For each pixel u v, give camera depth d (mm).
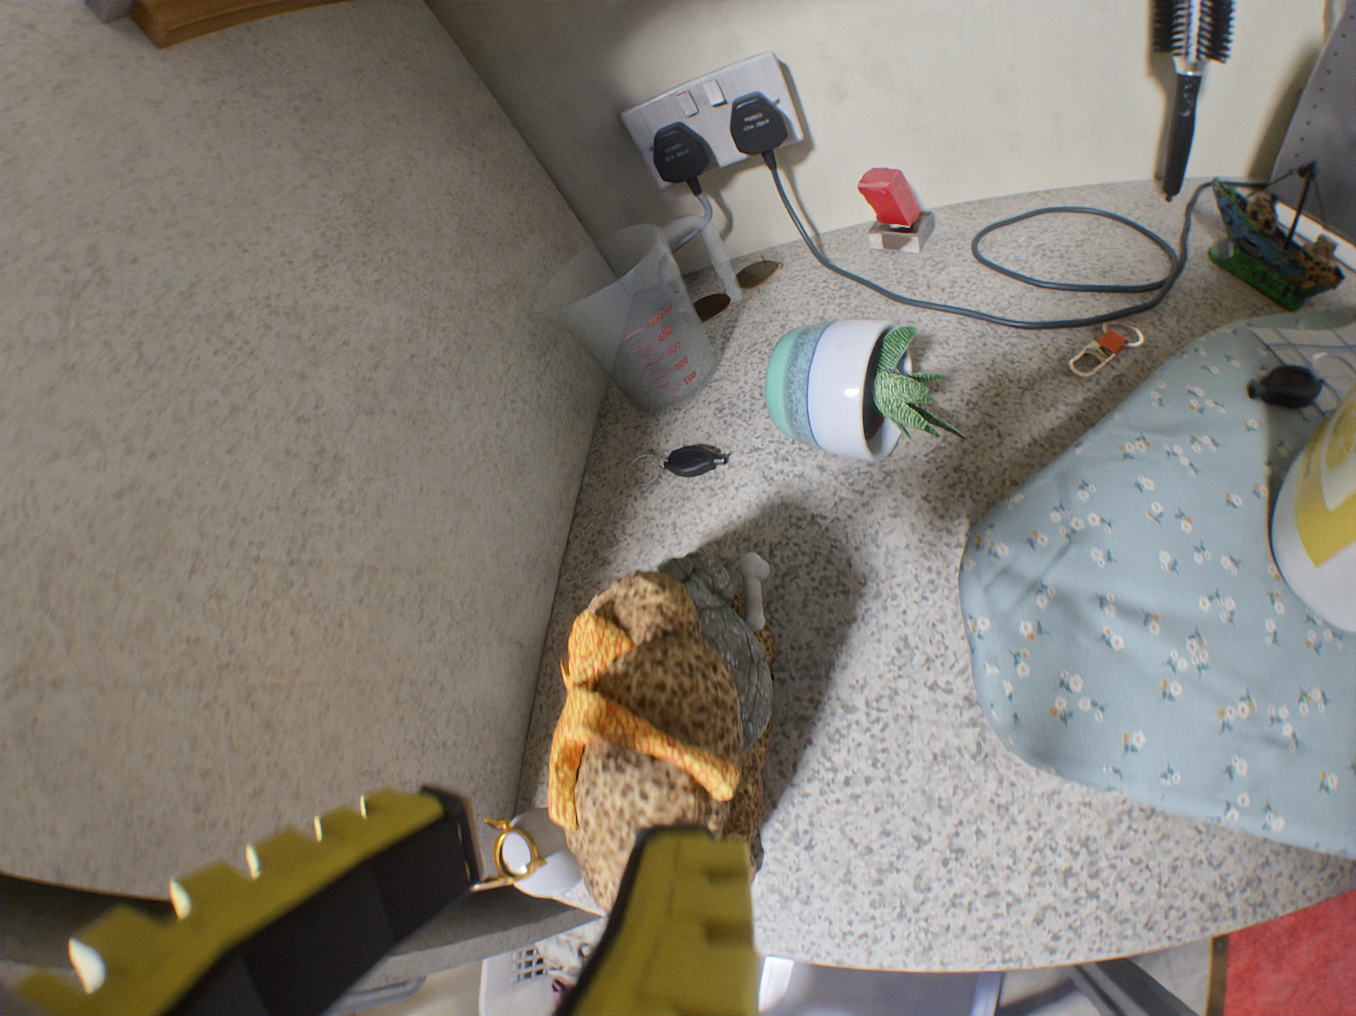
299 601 158
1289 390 98
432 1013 567
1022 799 140
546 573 317
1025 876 122
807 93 298
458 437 259
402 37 204
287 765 135
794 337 237
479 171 288
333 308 184
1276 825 54
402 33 204
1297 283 129
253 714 128
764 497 283
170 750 95
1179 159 194
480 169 289
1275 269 141
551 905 264
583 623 144
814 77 284
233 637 129
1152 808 107
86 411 83
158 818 81
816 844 169
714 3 239
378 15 181
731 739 121
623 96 317
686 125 316
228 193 125
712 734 117
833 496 261
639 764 105
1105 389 206
